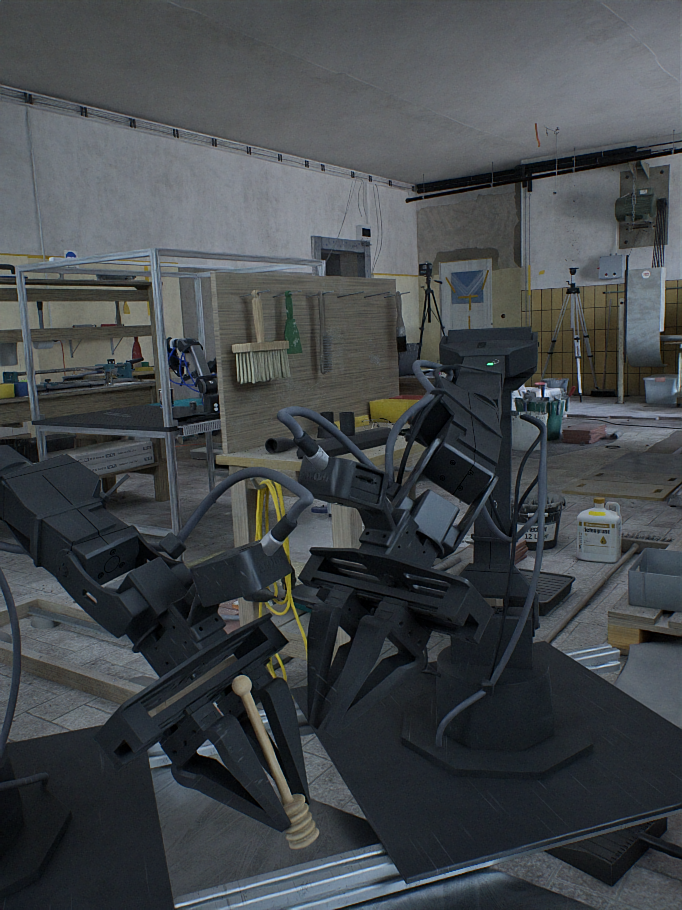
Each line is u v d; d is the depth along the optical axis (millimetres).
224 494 5428
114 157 7705
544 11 5650
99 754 885
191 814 831
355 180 11112
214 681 503
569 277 10810
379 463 2153
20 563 3991
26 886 680
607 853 1653
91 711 2384
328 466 495
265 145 9333
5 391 4337
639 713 920
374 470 503
